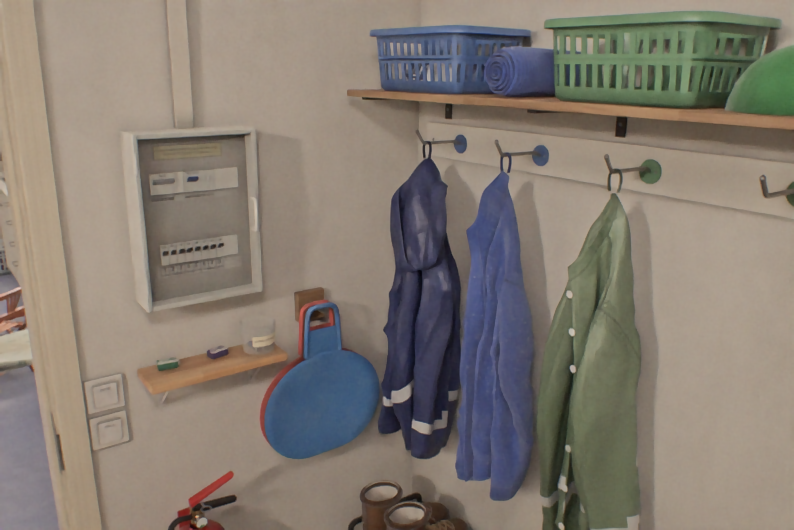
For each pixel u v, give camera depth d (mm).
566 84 1330
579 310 1286
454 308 1786
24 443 3338
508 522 1827
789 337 1145
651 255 1340
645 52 1013
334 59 1670
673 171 1252
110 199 1432
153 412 1603
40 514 2809
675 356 1332
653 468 1415
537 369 1647
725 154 1180
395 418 1891
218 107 1525
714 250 1231
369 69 1736
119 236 1461
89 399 1495
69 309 1422
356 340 1918
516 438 1558
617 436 1302
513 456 1566
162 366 1544
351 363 1830
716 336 1254
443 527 1882
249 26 1523
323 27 1632
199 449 1699
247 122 1574
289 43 1590
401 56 1492
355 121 1747
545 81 1291
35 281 1381
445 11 1710
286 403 1737
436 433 1808
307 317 1703
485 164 1654
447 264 1661
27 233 1351
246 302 1682
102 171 1409
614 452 1309
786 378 1160
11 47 1249
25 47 1263
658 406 1382
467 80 1396
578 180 1434
